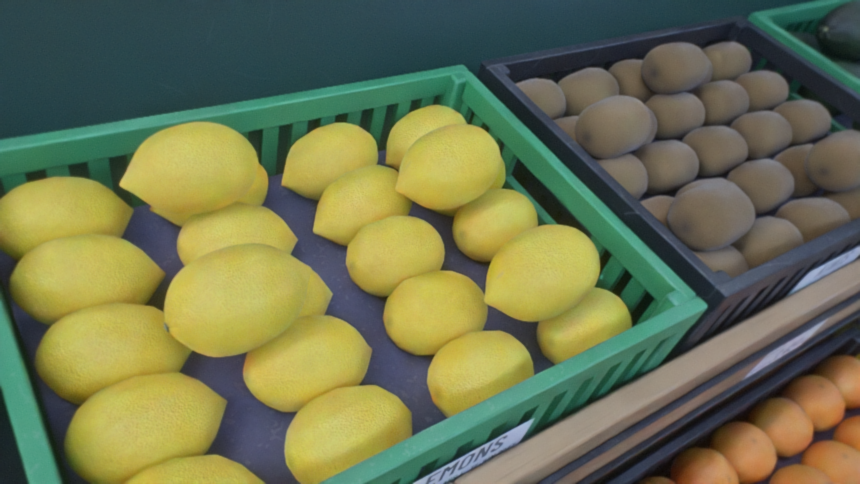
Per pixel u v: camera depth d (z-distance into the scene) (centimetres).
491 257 52.2
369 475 33.2
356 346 41.0
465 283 45.7
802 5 88.7
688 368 51.2
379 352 46.5
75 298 39.4
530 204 53.5
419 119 57.3
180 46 53.4
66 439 34.3
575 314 45.9
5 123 48.9
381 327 48.0
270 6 56.1
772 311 57.5
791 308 58.3
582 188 52.6
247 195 48.6
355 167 52.9
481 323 45.9
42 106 49.7
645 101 72.2
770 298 58.0
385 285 46.5
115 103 52.4
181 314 34.8
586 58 69.5
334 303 48.6
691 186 59.7
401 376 45.6
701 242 51.6
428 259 47.4
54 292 38.9
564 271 41.4
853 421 92.1
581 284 42.1
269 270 36.2
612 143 56.9
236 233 44.4
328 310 48.0
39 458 30.5
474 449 40.4
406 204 51.3
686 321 46.2
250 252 36.5
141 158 41.3
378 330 47.8
